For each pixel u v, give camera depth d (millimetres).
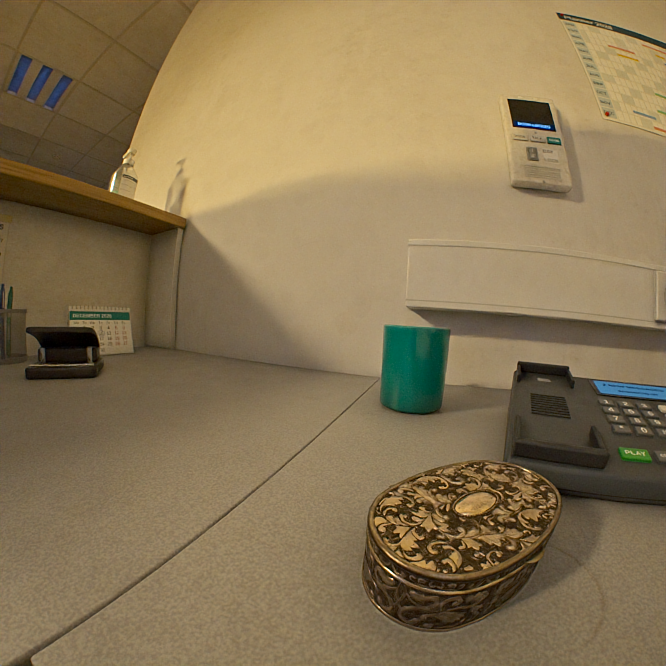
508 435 167
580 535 85
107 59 866
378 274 480
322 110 497
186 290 634
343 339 506
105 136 1693
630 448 113
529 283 352
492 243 366
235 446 182
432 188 440
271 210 544
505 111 358
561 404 190
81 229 445
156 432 180
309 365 530
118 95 1250
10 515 52
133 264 612
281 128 531
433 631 54
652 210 299
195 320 626
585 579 60
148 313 661
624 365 343
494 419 266
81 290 474
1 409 128
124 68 1011
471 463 119
